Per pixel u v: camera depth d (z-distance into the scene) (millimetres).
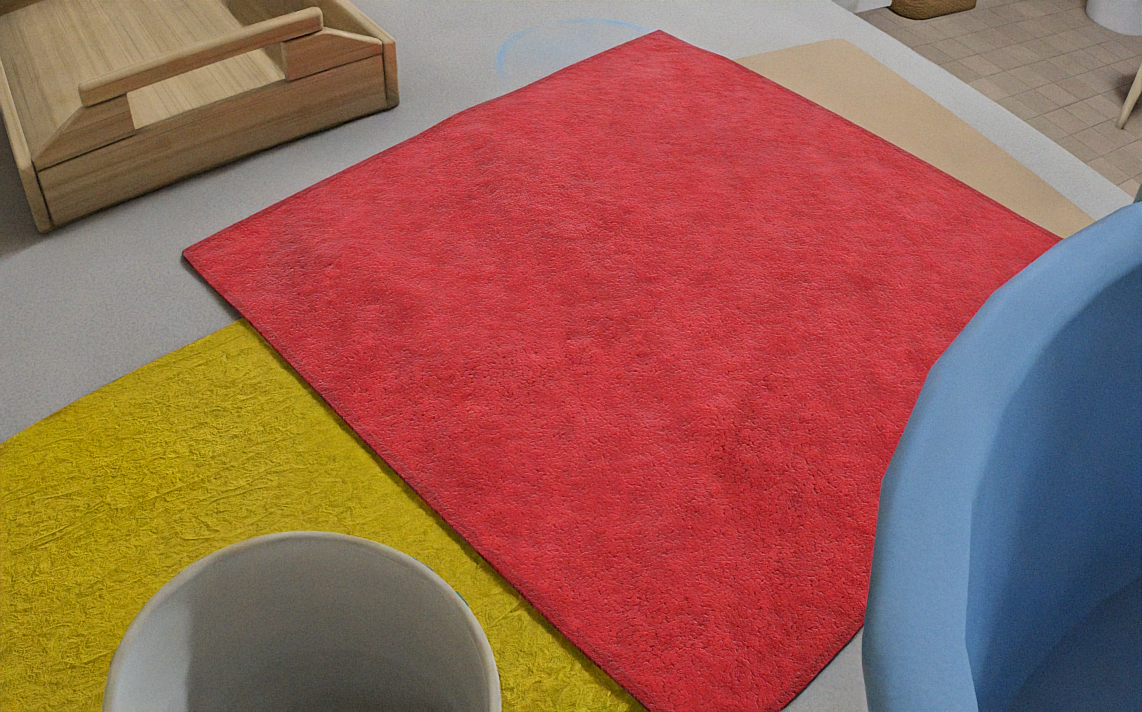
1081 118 2377
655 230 450
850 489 352
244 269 429
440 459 357
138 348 397
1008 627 278
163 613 200
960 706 156
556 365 392
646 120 516
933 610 170
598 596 319
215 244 441
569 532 337
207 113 467
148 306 415
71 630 301
